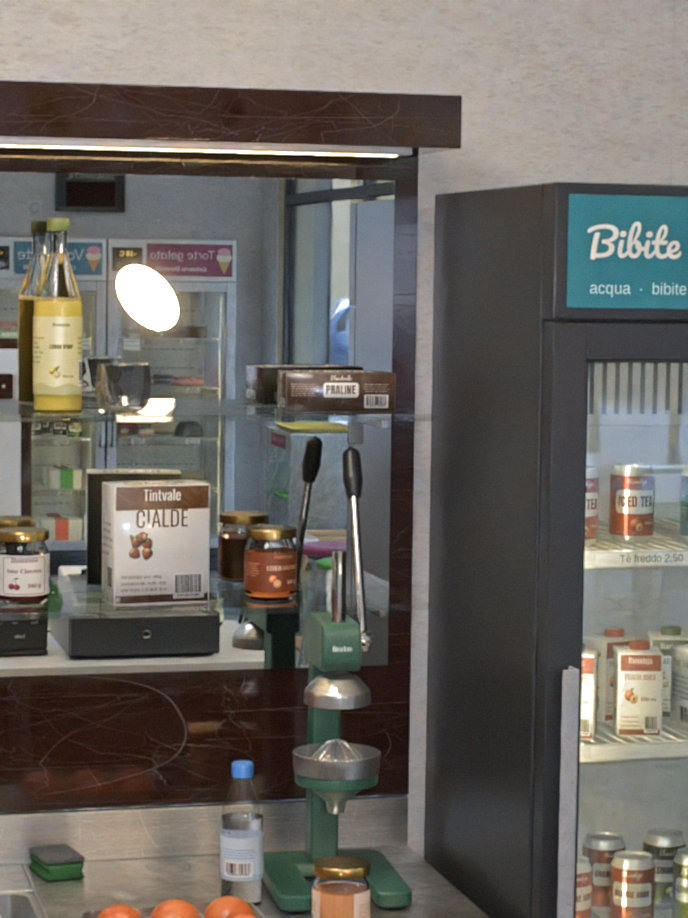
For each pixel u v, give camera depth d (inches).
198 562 136.72
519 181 146.23
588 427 146.38
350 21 142.61
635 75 147.62
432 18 143.92
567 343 123.80
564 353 123.80
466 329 138.28
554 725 125.42
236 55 140.98
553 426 123.99
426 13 143.79
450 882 142.27
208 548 136.89
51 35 138.05
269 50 141.47
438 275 143.83
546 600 124.88
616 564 128.75
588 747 129.25
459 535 139.96
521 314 128.36
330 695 132.25
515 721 129.88
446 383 142.35
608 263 123.91
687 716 132.84
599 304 123.97
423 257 145.04
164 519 135.72
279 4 141.40
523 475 128.24
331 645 132.40
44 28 137.91
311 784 132.56
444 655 143.18
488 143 145.51
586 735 130.68
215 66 140.71
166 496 135.65
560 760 125.67
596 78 146.97
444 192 145.04
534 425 126.37
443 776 143.57
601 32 146.80
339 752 133.47
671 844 138.08
